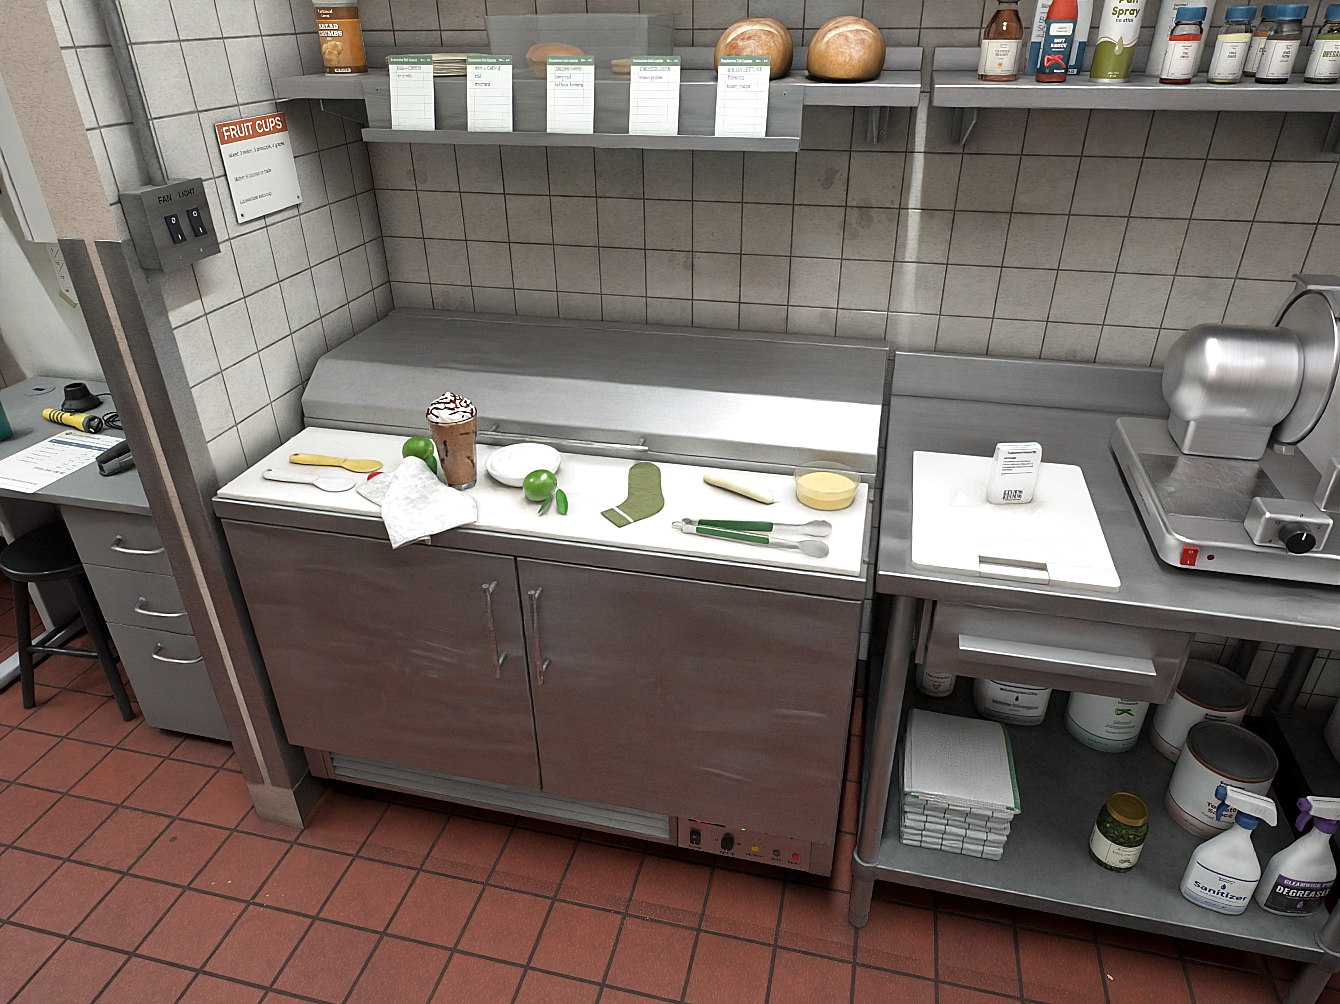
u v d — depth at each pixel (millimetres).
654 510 1532
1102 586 1309
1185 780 1767
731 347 1911
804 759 1587
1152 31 1562
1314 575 1286
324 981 1739
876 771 1605
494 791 1912
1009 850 1751
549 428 1729
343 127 1919
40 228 1504
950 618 1384
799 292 1935
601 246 1991
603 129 1546
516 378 1783
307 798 2054
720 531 1444
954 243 1810
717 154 1836
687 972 1747
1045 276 1800
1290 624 1247
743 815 1695
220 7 1543
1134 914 1626
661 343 1938
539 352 1897
